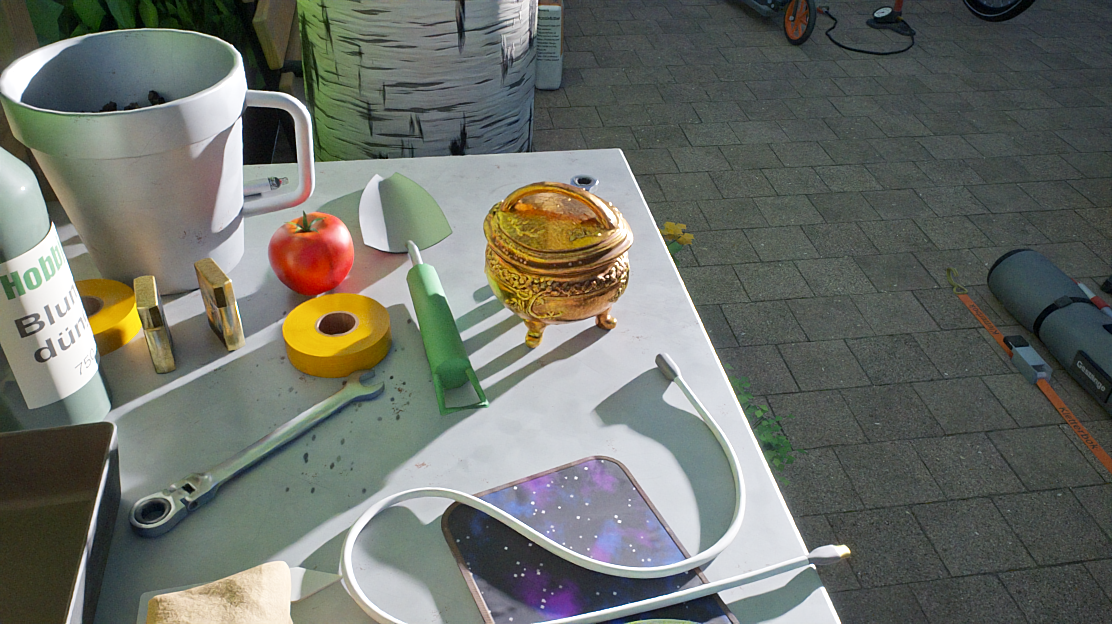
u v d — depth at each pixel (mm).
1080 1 4131
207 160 648
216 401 608
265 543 516
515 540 520
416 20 984
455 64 1028
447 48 1013
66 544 508
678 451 585
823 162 2781
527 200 653
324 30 1023
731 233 2433
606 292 641
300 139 693
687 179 2667
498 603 486
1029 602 1525
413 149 1082
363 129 1074
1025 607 1516
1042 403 1926
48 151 602
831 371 1988
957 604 1516
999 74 3398
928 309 2184
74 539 511
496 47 1047
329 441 582
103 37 696
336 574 499
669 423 605
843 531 1632
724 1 3973
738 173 2707
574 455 579
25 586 485
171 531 521
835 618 489
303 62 1103
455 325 646
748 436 598
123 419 592
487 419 603
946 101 3181
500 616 480
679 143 2853
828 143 2886
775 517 544
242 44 2632
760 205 2558
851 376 1977
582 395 625
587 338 675
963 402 1921
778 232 2445
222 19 2375
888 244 2415
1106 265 2367
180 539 517
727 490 560
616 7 3864
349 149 1104
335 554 512
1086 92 3285
